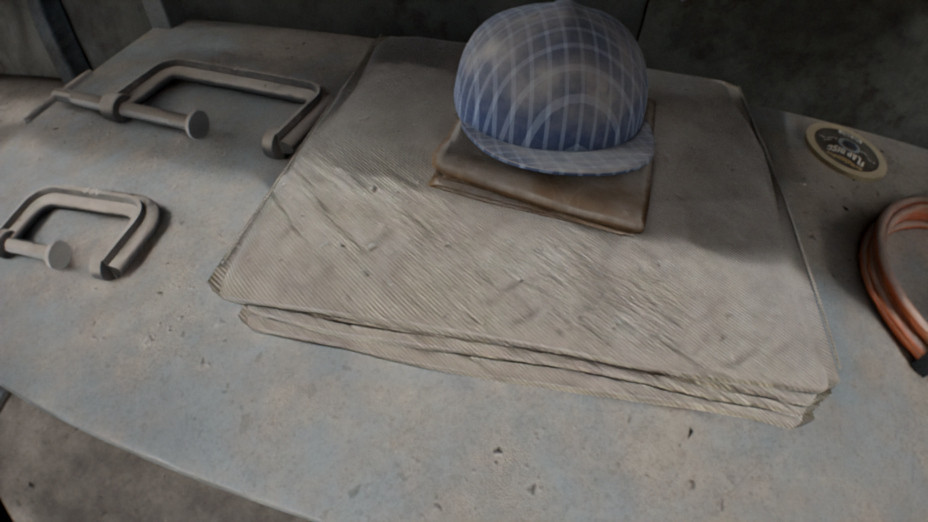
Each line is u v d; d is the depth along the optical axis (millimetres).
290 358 350
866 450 316
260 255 335
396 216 363
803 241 457
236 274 325
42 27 768
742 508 291
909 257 451
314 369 345
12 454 464
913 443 318
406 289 318
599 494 297
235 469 294
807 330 315
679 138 450
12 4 798
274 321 357
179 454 297
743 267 348
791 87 623
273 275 324
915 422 330
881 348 376
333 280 322
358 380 341
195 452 299
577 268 337
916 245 464
